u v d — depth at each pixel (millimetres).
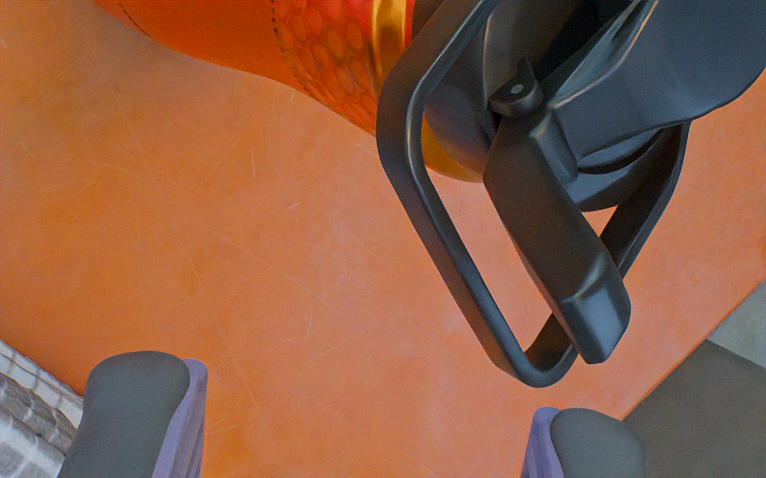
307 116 496
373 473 564
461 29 221
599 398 632
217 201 484
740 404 1055
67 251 456
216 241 489
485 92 246
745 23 255
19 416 392
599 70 243
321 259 518
